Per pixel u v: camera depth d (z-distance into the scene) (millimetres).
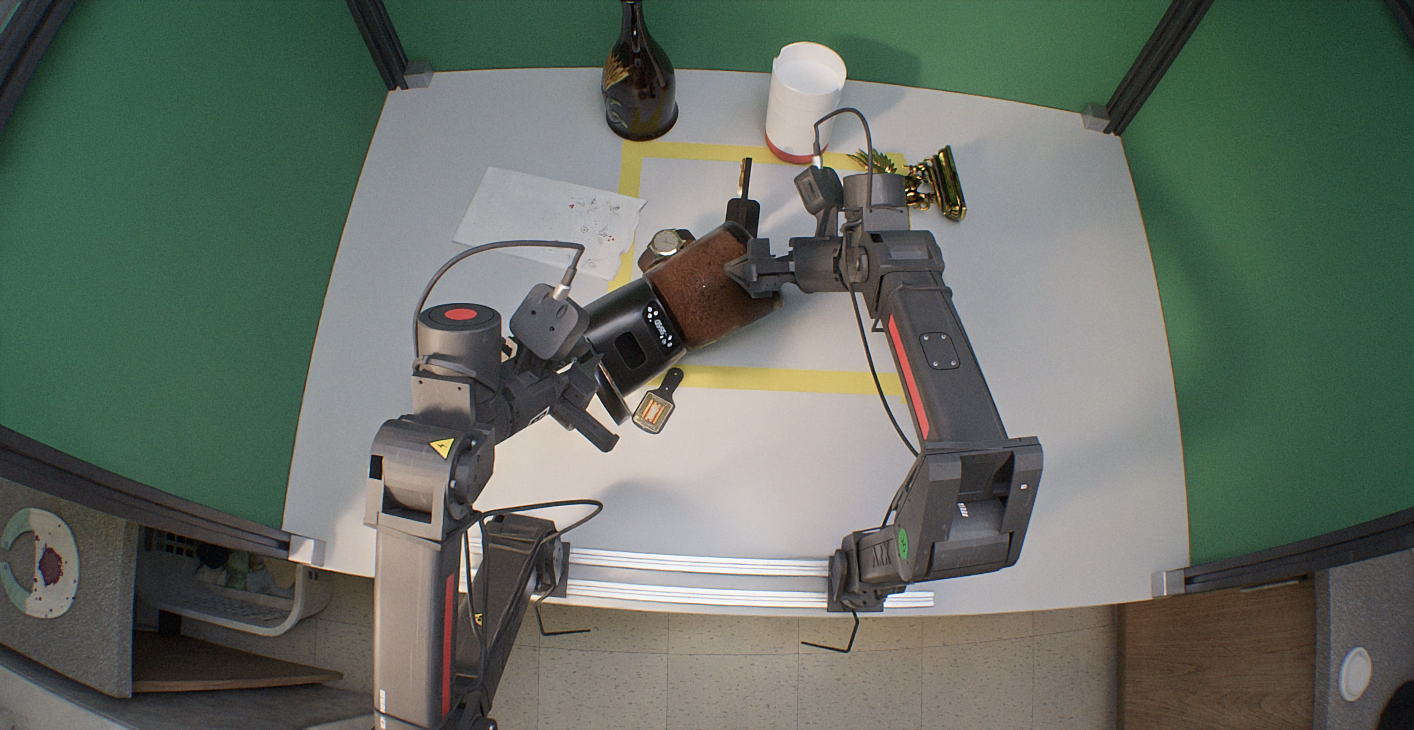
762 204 1061
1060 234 1052
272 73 784
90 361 511
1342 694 701
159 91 569
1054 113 1141
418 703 447
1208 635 1133
